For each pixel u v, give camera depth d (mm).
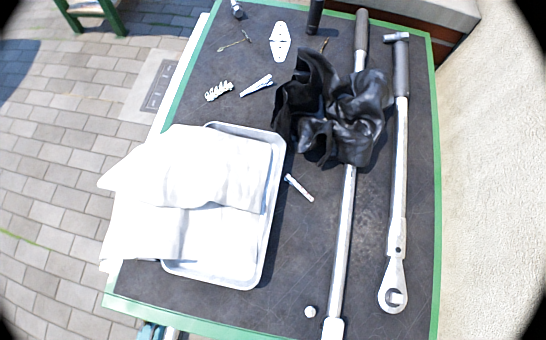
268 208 369
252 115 429
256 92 445
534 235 290
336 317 312
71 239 1107
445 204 511
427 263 355
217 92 436
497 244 355
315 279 346
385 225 373
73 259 1078
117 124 1308
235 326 324
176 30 1537
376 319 330
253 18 506
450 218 485
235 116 428
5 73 1432
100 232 1123
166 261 330
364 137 360
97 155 1248
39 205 1154
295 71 419
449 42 552
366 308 334
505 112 382
